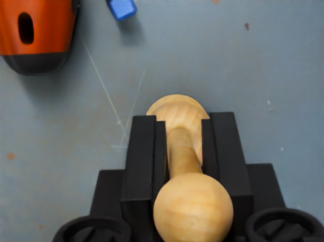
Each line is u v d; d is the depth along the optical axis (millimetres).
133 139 128
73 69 201
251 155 205
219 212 95
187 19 199
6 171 205
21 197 206
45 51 179
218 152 121
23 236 208
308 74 202
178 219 94
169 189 97
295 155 205
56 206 206
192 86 202
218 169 115
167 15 199
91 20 199
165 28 200
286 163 205
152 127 133
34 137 204
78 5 198
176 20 199
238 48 201
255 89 202
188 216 94
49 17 176
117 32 200
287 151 205
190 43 200
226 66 201
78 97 202
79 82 202
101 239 101
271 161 205
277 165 205
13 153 204
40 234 207
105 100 202
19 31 177
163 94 202
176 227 94
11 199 206
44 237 208
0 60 201
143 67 201
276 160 205
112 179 130
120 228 104
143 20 199
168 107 177
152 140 127
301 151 205
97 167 205
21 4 174
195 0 199
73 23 185
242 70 201
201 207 94
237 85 202
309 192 206
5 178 205
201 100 202
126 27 200
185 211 94
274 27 200
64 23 180
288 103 203
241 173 112
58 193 206
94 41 200
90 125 203
